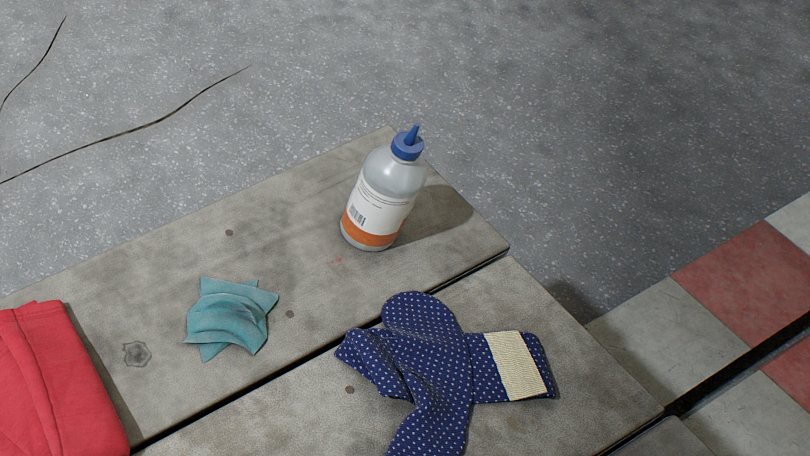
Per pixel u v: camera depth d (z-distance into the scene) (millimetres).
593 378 921
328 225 1042
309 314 967
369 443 877
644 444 876
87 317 964
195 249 1020
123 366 928
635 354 1639
